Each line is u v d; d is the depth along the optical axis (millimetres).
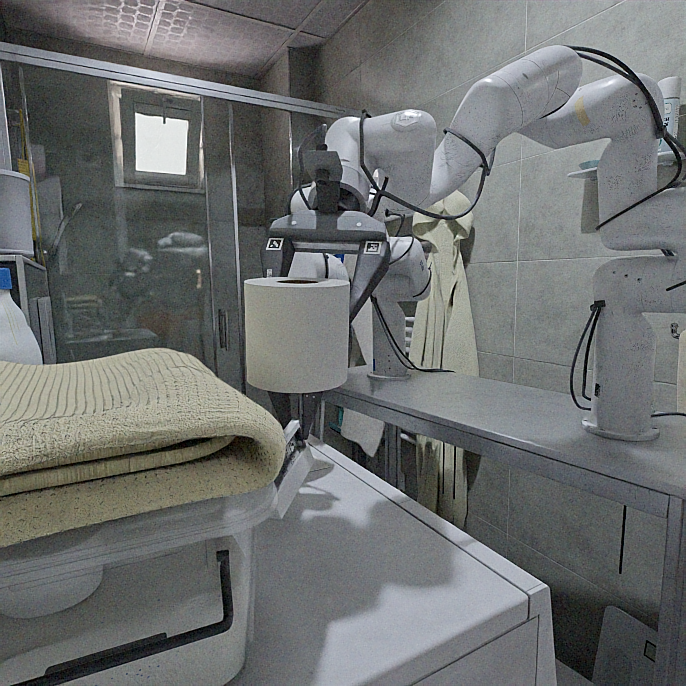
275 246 551
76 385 448
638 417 814
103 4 2021
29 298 824
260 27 2223
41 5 2022
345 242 551
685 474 668
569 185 1286
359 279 512
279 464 341
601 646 1269
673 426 879
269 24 2190
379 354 1317
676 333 1033
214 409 329
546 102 647
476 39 1526
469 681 447
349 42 2180
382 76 1981
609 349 820
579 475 741
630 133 700
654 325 1126
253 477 336
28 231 838
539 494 1457
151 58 2505
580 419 930
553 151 1320
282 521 633
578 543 1353
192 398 334
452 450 1649
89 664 285
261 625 443
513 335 1494
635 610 1223
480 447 892
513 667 479
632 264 792
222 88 1812
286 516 646
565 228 1307
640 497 672
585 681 1081
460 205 1539
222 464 338
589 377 1281
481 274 1591
